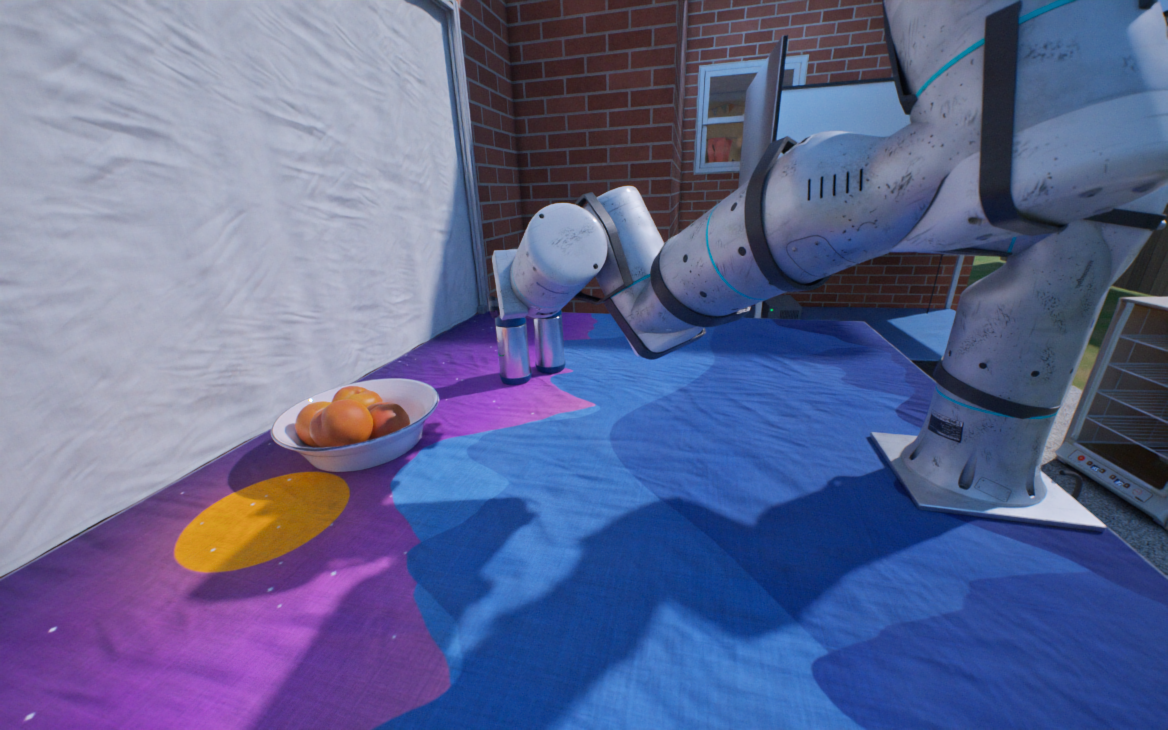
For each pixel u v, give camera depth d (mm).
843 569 505
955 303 3485
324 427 669
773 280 370
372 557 549
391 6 1139
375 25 1088
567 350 1243
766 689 388
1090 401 1776
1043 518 555
